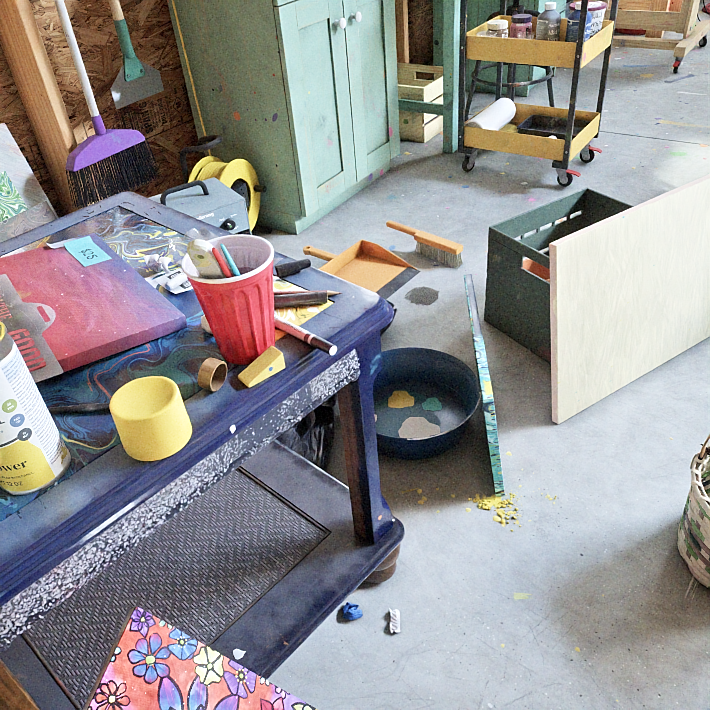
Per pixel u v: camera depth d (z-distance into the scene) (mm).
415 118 2714
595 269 1291
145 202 1108
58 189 1983
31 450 588
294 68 1878
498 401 1487
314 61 1953
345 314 800
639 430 1384
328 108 2073
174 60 2217
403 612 1102
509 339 1663
